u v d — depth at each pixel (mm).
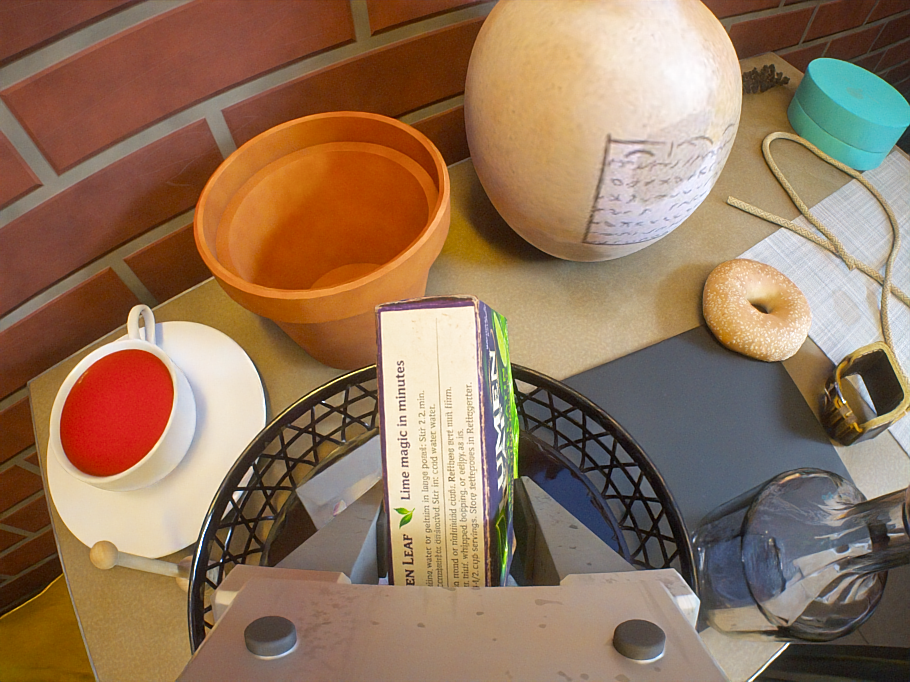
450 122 416
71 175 269
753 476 295
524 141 255
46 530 525
